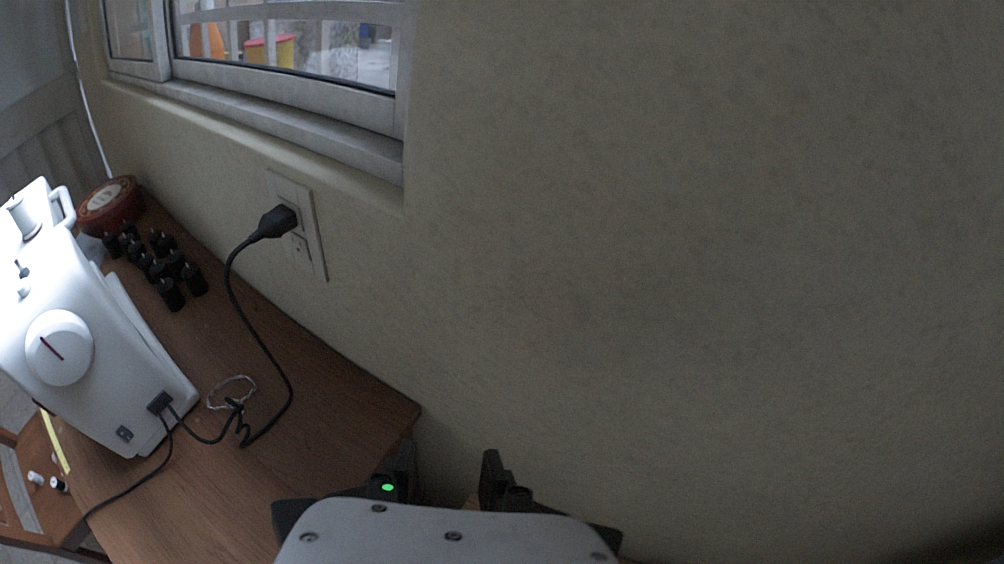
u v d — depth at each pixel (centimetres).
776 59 9.3
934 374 11.7
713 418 22.7
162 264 43.2
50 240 16.3
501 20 13.1
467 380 34.5
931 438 13.4
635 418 26.6
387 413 43.0
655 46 11.3
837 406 16.8
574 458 35.8
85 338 16.9
